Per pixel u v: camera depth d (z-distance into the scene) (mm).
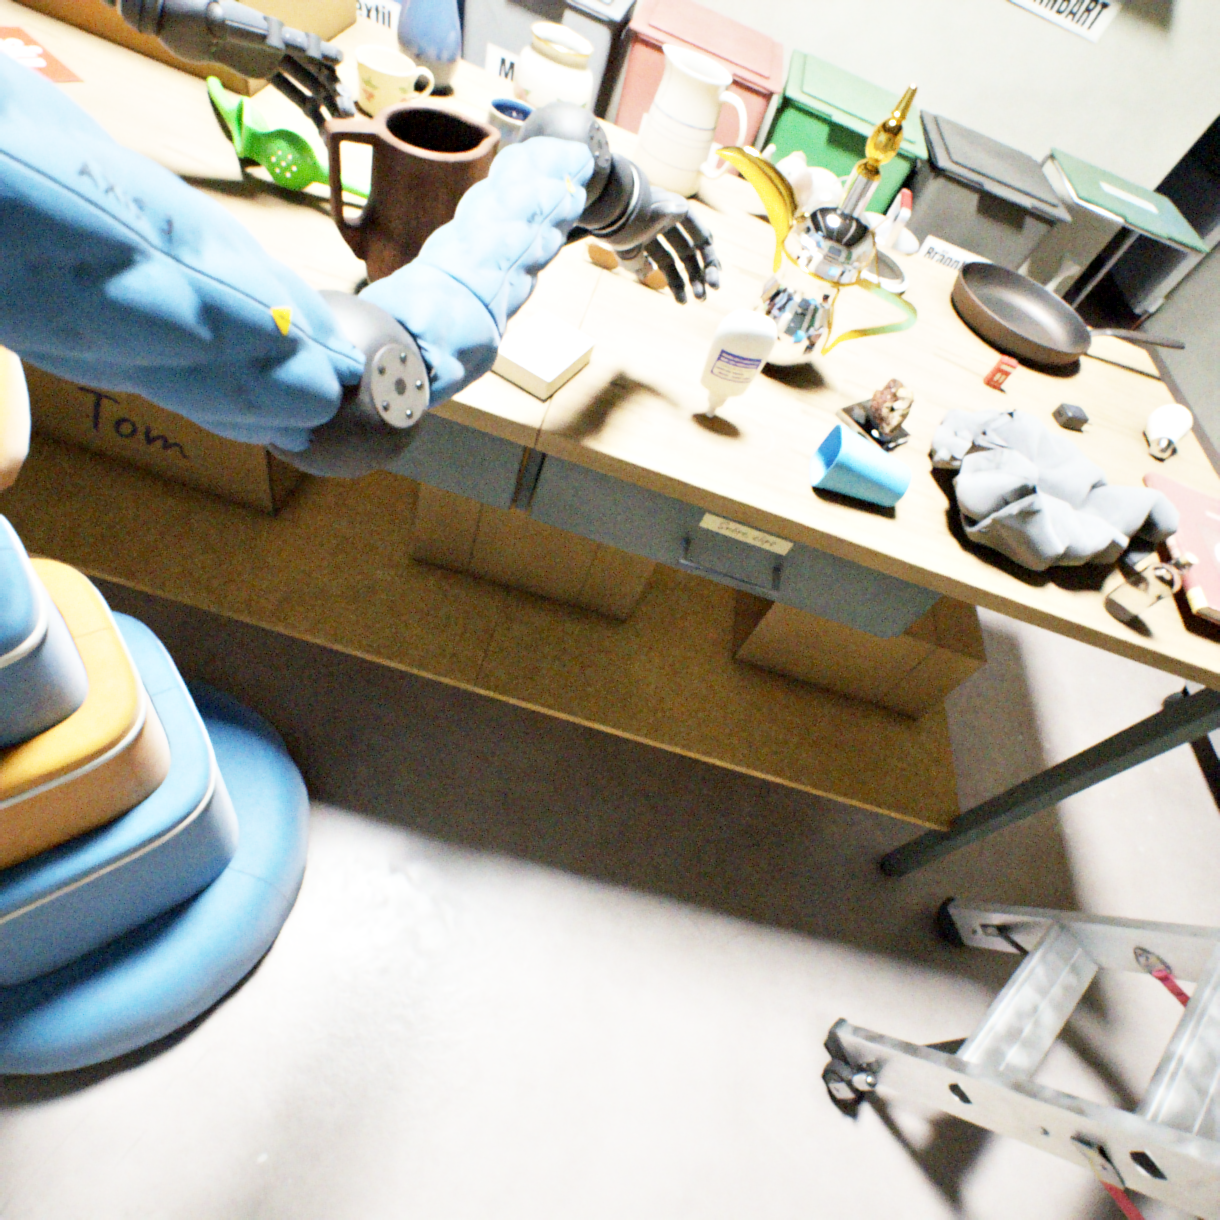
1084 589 855
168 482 1312
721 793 1569
